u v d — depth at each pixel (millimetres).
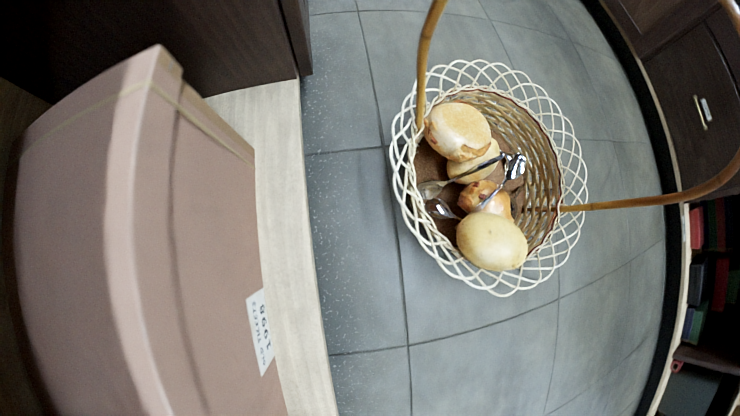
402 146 410
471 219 255
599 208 225
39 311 77
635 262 382
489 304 374
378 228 390
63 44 107
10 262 80
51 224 87
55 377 69
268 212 291
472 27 452
